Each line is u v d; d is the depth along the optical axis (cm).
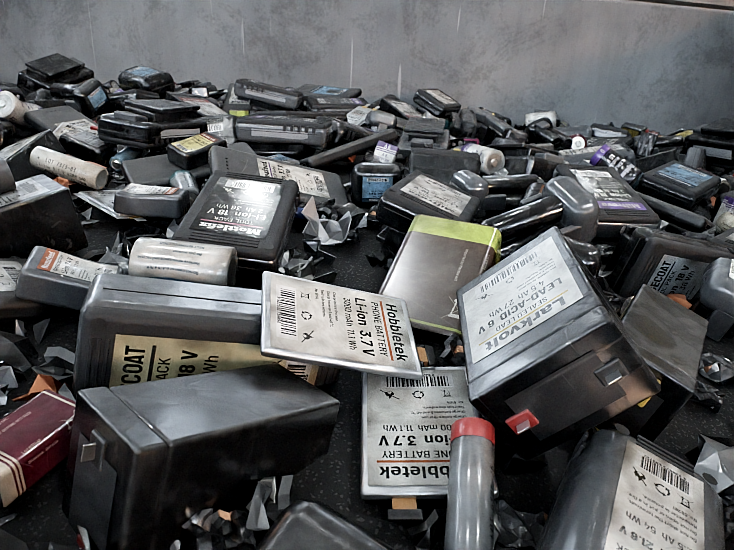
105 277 28.2
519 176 58.3
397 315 31.9
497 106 127.5
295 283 30.7
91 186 50.6
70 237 39.6
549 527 20.4
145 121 62.2
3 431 21.6
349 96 109.2
